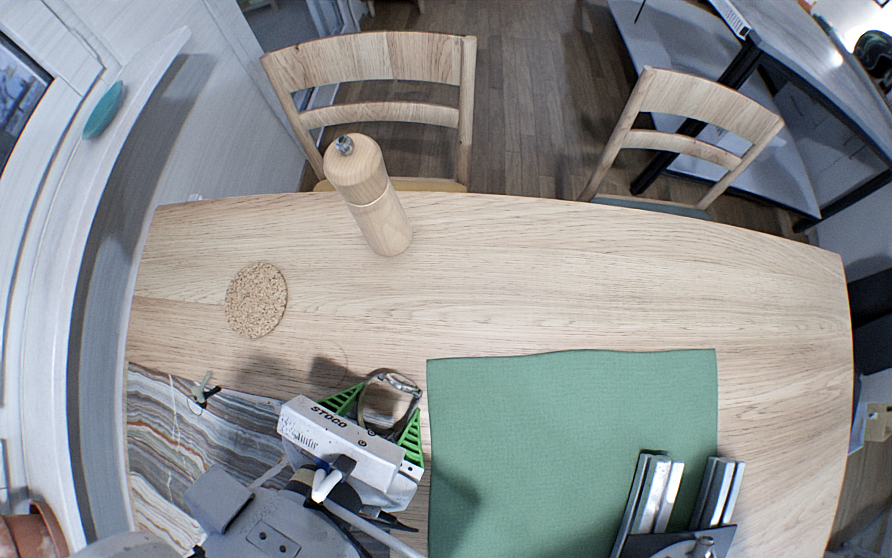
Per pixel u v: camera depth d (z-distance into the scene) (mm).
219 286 368
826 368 328
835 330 343
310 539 143
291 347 350
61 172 246
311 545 141
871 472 781
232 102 692
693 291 363
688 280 366
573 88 1355
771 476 296
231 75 652
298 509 155
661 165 982
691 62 1155
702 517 276
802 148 1104
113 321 407
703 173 984
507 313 359
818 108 882
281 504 154
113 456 353
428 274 369
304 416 191
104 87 285
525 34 1460
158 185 502
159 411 325
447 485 315
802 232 1194
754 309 356
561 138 1277
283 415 190
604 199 706
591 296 362
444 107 547
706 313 356
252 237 383
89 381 330
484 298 363
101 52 238
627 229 382
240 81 698
